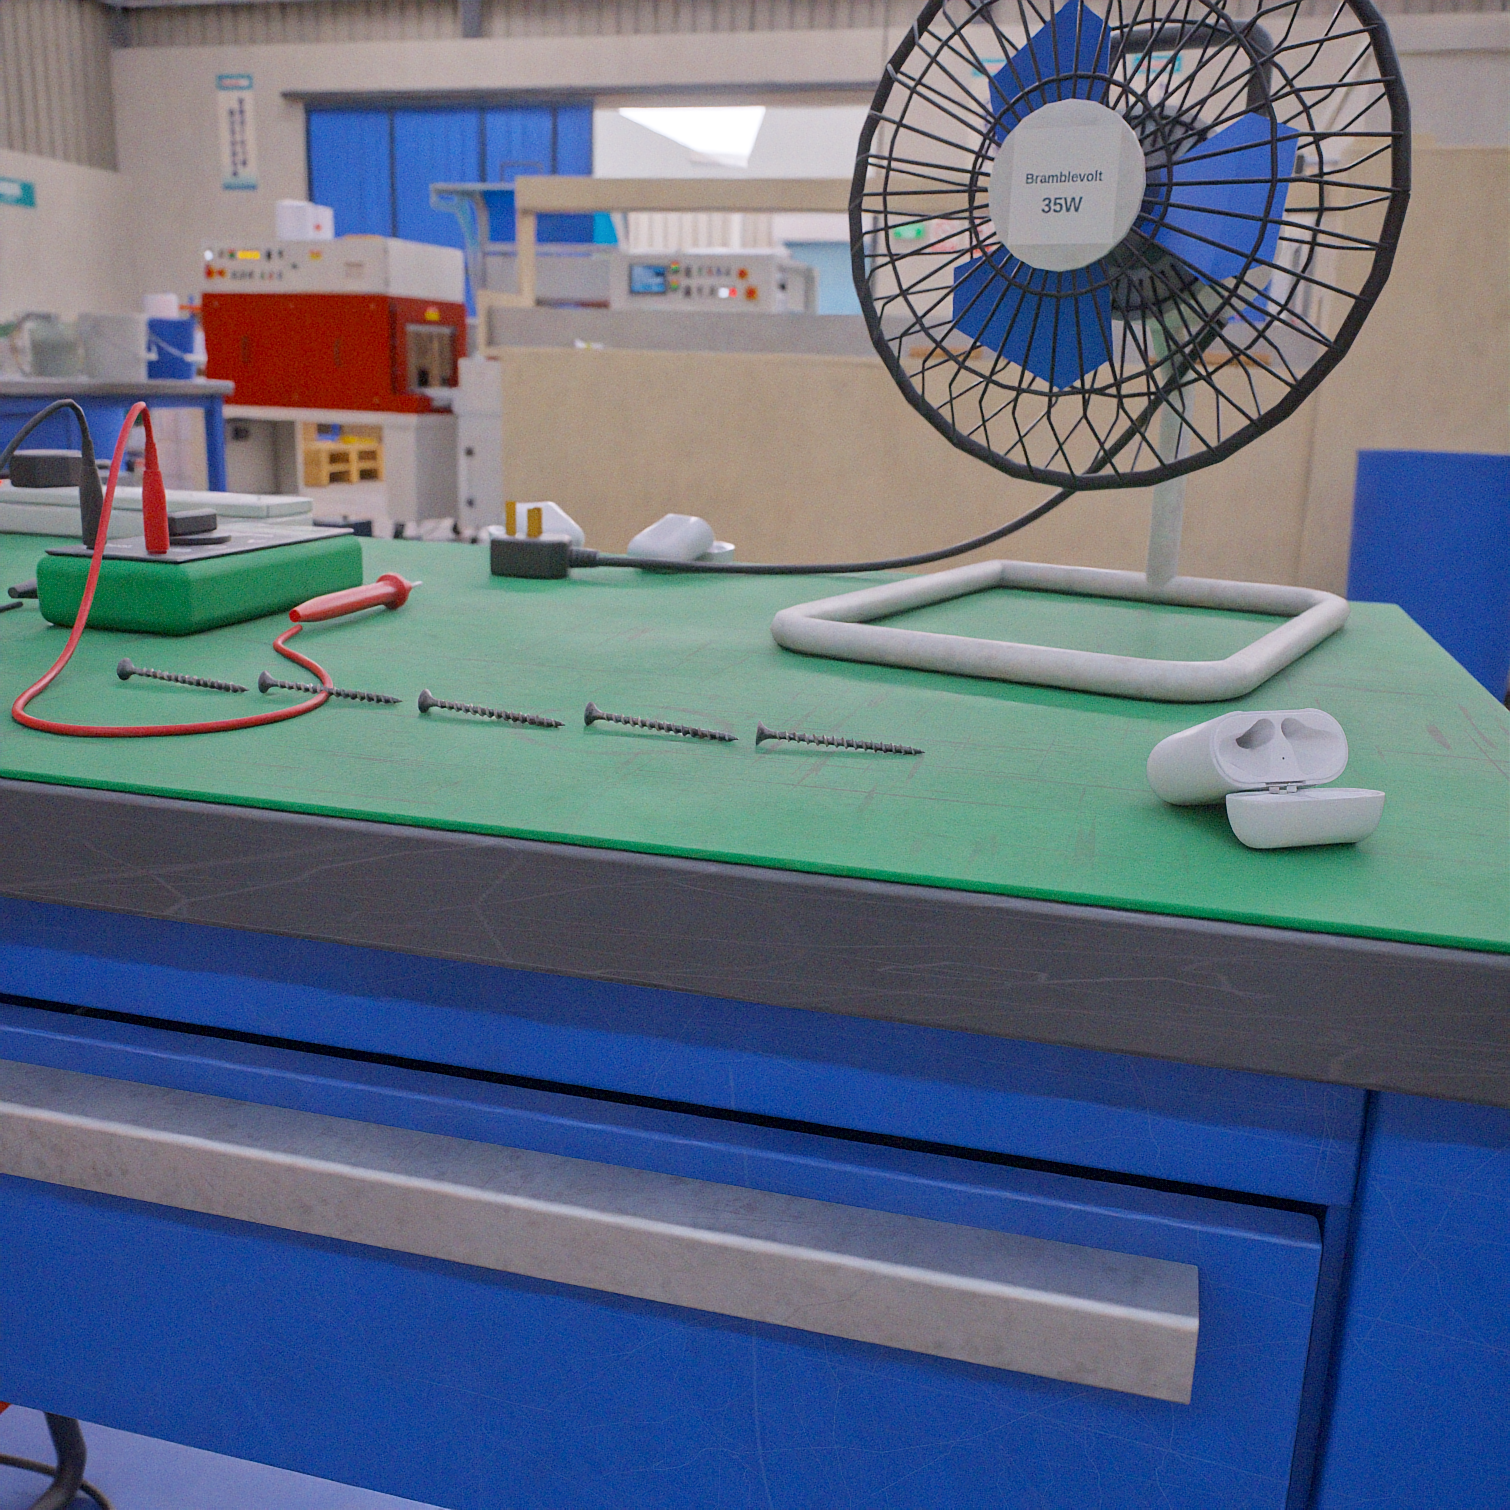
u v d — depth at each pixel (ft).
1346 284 14.258
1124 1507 1.353
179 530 2.234
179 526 2.233
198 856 1.364
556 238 58.049
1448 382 14.222
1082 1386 1.336
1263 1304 1.272
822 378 15.906
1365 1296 1.254
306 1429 1.591
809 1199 1.363
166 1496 3.252
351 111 59.073
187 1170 1.441
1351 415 14.511
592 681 1.899
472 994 1.456
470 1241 1.371
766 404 16.129
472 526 25.336
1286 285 39.205
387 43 58.267
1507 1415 1.245
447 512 26.440
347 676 1.879
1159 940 1.146
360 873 1.322
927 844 1.270
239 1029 1.541
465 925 1.306
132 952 1.554
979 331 2.148
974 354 15.811
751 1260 1.297
